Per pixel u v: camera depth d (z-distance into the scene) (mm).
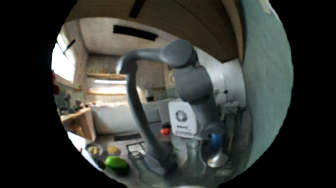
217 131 153
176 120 407
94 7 51
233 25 178
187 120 367
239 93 640
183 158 181
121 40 1667
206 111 144
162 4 136
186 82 138
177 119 405
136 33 1558
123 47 1998
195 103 150
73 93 571
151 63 3312
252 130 128
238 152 88
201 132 161
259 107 112
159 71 3484
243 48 221
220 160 93
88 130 500
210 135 186
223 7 128
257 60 110
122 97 2185
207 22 207
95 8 57
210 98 141
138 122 180
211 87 125
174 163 145
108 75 1946
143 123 183
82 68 1144
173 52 153
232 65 732
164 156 133
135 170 77
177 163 152
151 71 3219
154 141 165
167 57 159
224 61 646
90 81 1488
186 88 135
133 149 224
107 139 856
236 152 96
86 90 1235
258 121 91
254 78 183
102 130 1006
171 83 3141
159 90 3236
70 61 438
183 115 386
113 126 1296
